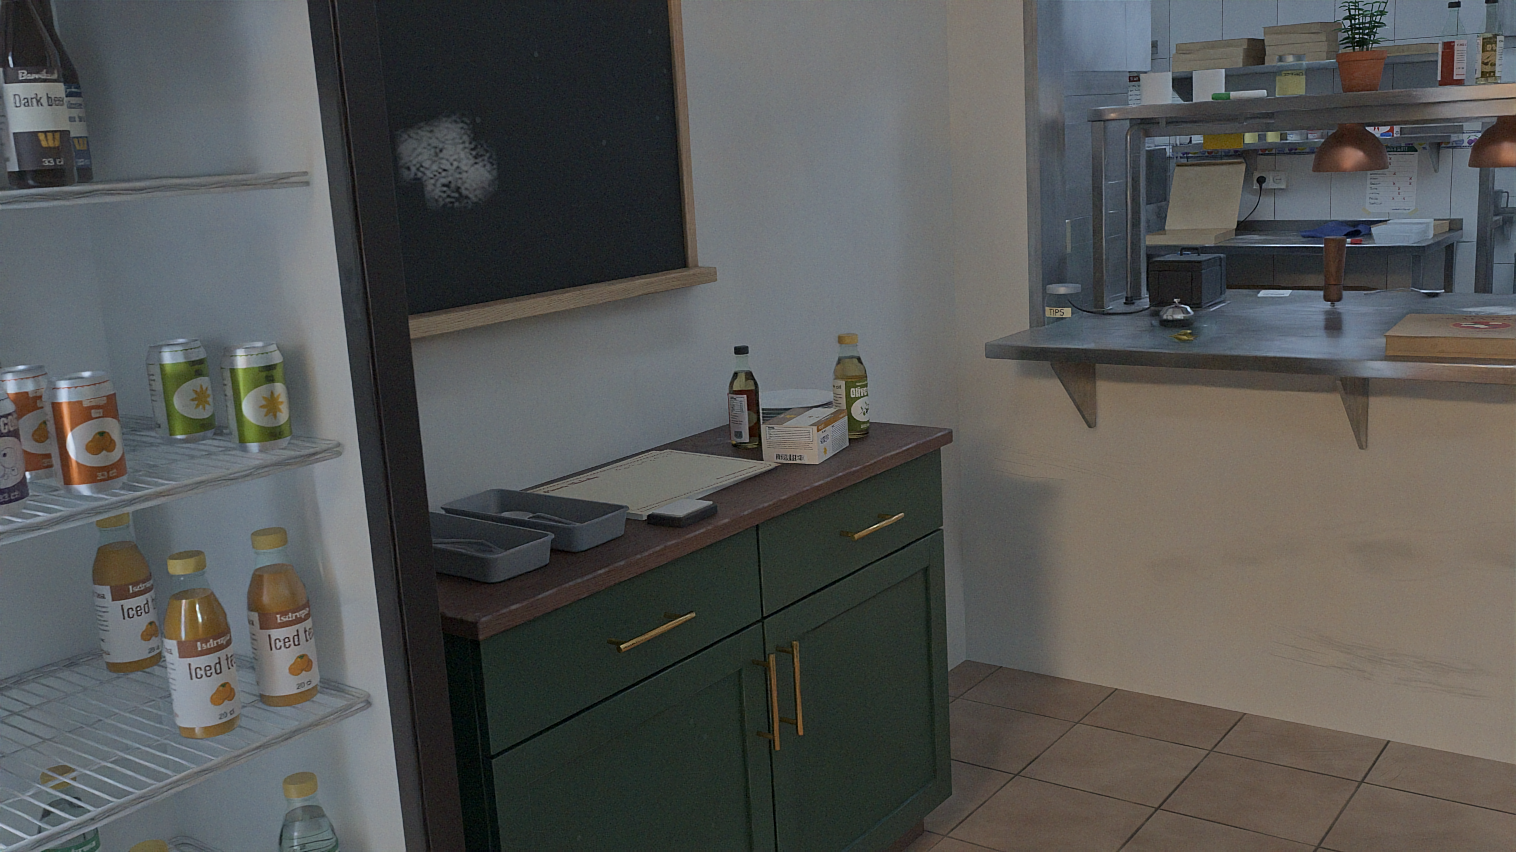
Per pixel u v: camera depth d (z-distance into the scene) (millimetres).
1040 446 3747
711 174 2942
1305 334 3301
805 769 2560
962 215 3749
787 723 2489
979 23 3615
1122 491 3634
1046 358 3368
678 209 2841
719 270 2987
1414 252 5794
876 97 3425
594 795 2108
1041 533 3795
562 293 2522
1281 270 6856
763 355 3134
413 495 1589
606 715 2104
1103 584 3717
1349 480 3295
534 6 2489
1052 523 3770
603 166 2659
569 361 2647
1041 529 3793
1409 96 3319
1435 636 3250
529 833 1992
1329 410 3291
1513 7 8466
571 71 2574
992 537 3886
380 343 1537
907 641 2823
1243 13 6728
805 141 3203
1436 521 3200
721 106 2952
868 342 3478
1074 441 3686
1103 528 3686
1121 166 4562
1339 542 3337
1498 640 3172
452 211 2375
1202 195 6717
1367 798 3086
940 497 2871
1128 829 3013
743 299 3061
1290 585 3425
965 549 3945
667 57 2781
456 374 2429
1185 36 6908
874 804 2766
